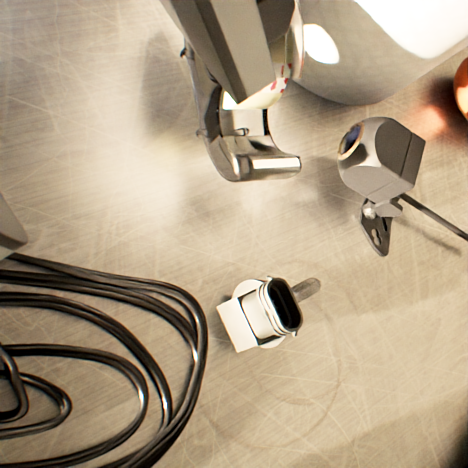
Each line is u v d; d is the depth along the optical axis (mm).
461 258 405
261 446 301
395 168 329
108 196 287
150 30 318
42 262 261
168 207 302
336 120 373
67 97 287
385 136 330
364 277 358
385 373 351
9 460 243
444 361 377
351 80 352
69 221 275
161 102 312
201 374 287
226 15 76
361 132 329
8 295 253
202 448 285
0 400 246
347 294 349
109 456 263
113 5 310
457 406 375
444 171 414
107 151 292
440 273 391
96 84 296
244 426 298
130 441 269
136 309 283
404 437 348
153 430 275
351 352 341
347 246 356
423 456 352
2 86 272
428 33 311
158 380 278
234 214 321
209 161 320
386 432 342
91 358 265
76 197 279
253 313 284
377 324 355
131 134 300
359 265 358
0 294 251
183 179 310
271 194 336
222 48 81
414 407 357
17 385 241
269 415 307
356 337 346
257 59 89
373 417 340
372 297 358
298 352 323
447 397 372
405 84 375
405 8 296
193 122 320
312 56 340
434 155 412
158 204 300
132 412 272
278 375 314
